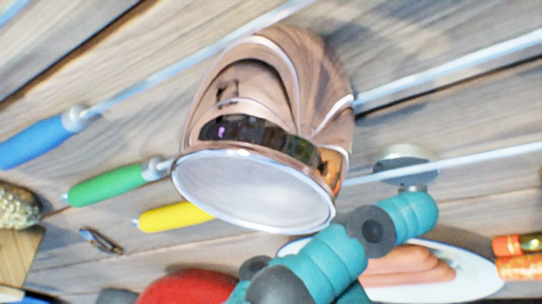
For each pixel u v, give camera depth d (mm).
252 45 238
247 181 292
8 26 302
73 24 291
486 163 358
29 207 548
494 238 471
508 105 296
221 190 281
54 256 817
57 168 488
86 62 323
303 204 275
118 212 577
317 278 115
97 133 409
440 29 252
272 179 294
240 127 210
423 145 349
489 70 275
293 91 219
